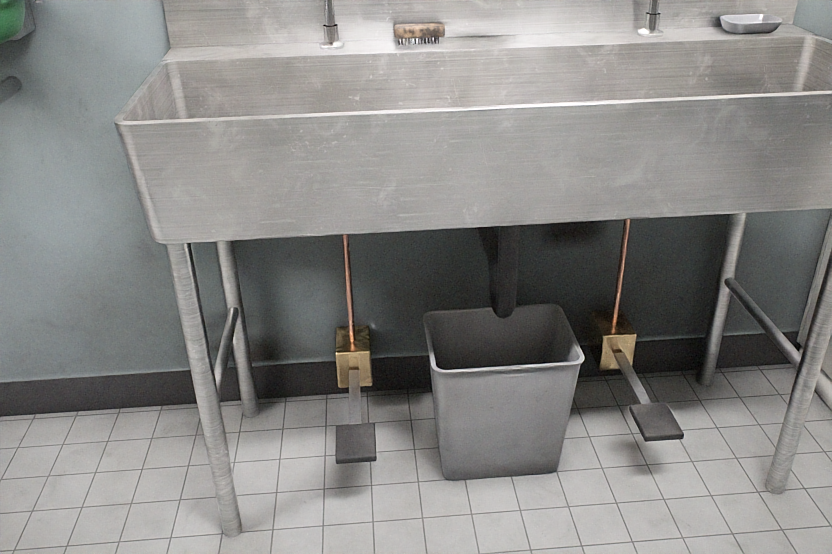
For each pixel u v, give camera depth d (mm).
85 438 1781
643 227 1751
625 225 1668
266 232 1185
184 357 1819
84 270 1686
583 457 1697
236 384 1865
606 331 1770
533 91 1450
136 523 1556
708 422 1790
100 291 1715
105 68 1480
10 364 1788
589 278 1806
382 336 1837
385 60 1403
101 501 1610
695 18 1513
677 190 1206
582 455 1702
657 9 1449
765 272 1839
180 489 1635
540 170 1166
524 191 1184
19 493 1634
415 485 1633
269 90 1409
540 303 1829
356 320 1809
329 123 1095
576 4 1480
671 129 1146
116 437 1782
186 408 1868
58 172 1573
